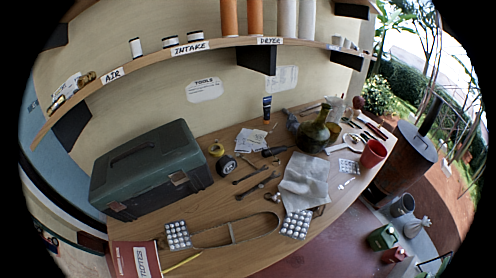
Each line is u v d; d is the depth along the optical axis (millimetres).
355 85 1072
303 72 689
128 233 286
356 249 805
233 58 479
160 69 372
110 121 363
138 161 301
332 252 843
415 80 2971
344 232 964
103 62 227
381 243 660
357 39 679
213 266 259
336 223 1048
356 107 725
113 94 319
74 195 541
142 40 268
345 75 893
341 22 527
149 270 207
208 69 464
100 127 345
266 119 674
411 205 797
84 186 755
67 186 481
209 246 303
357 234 917
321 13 450
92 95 262
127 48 255
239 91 595
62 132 133
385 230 699
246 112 692
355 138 579
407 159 635
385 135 605
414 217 804
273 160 527
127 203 276
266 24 424
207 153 560
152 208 351
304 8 302
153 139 364
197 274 235
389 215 962
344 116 757
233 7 235
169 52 183
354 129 662
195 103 529
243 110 675
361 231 928
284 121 711
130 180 258
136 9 172
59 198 320
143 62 168
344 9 395
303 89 778
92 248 472
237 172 491
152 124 482
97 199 205
